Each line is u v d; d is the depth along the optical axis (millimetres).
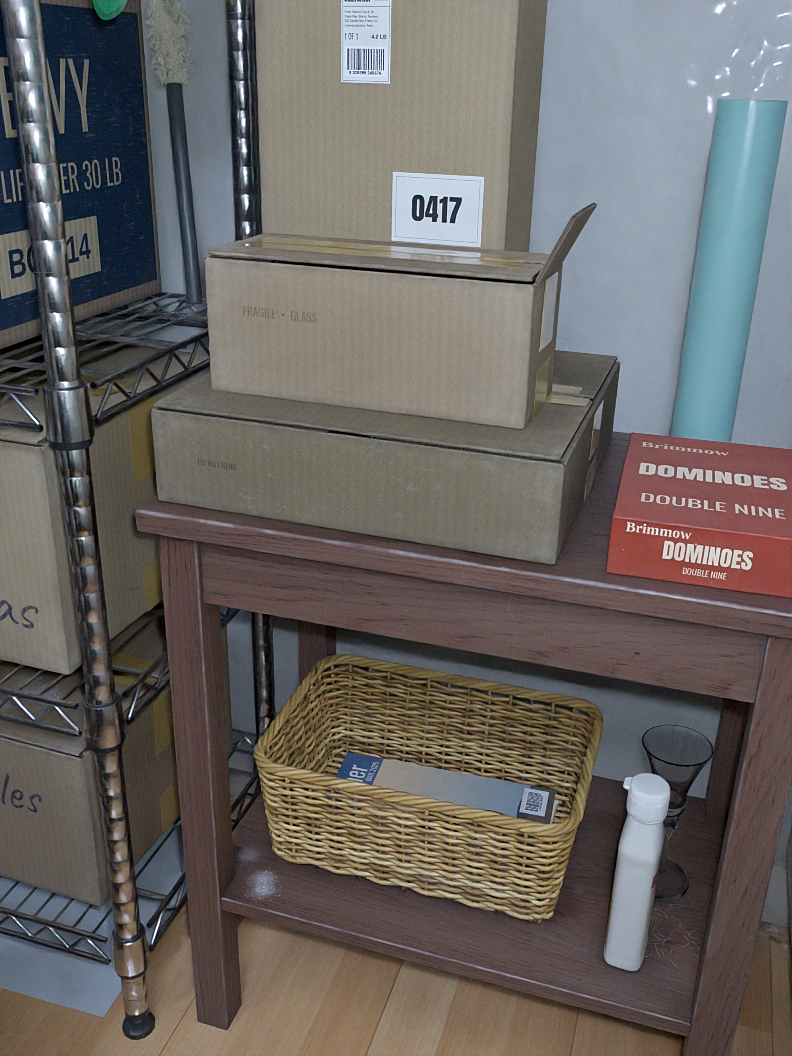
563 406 802
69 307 735
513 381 732
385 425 747
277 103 849
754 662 711
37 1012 1056
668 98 898
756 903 781
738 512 712
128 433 938
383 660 1227
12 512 856
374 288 739
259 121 861
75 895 1022
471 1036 1041
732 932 799
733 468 792
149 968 1110
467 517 734
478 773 1121
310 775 940
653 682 742
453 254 774
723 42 869
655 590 697
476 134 804
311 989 1089
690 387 888
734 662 716
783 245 915
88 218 936
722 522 695
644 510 712
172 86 983
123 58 951
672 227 938
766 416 978
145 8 1009
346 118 835
